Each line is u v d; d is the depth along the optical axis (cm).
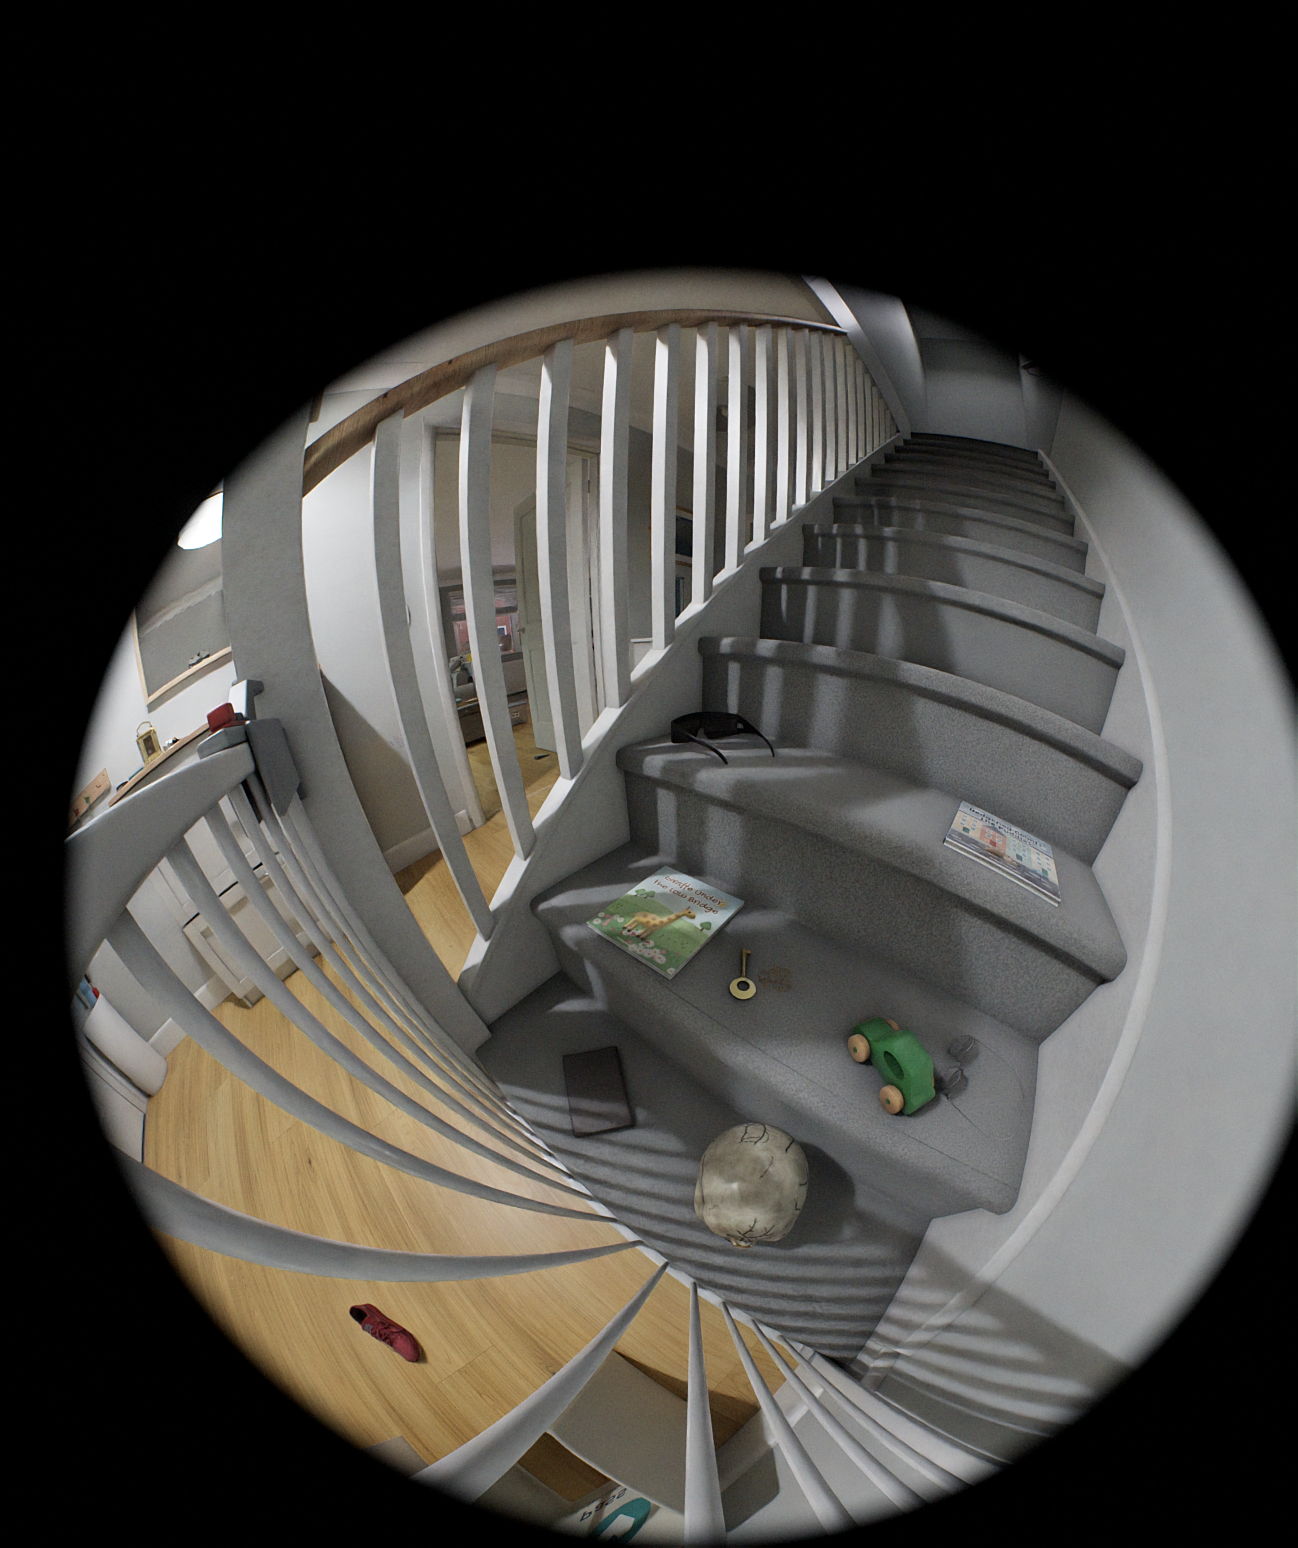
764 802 47.6
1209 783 11.7
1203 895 12.9
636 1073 57.0
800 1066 38.2
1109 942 24.7
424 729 33.8
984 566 45.8
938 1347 14.9
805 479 54.7
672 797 60.7
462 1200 49.3
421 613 91.9
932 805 47.2
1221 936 9.6
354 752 98.9
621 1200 40.9
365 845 31.3
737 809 53.4
